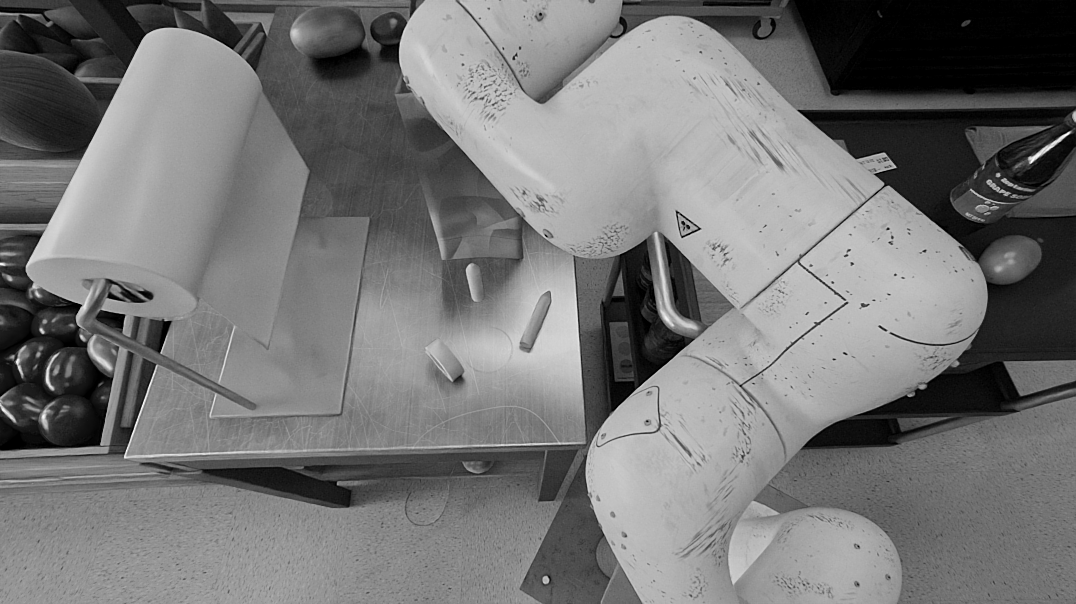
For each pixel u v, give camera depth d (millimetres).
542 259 743
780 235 194
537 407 642
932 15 1790
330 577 1270
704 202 209
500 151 226
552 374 663
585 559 1297
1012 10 1792
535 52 249
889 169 833
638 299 1051
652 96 210
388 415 631
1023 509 1404
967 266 183
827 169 195
